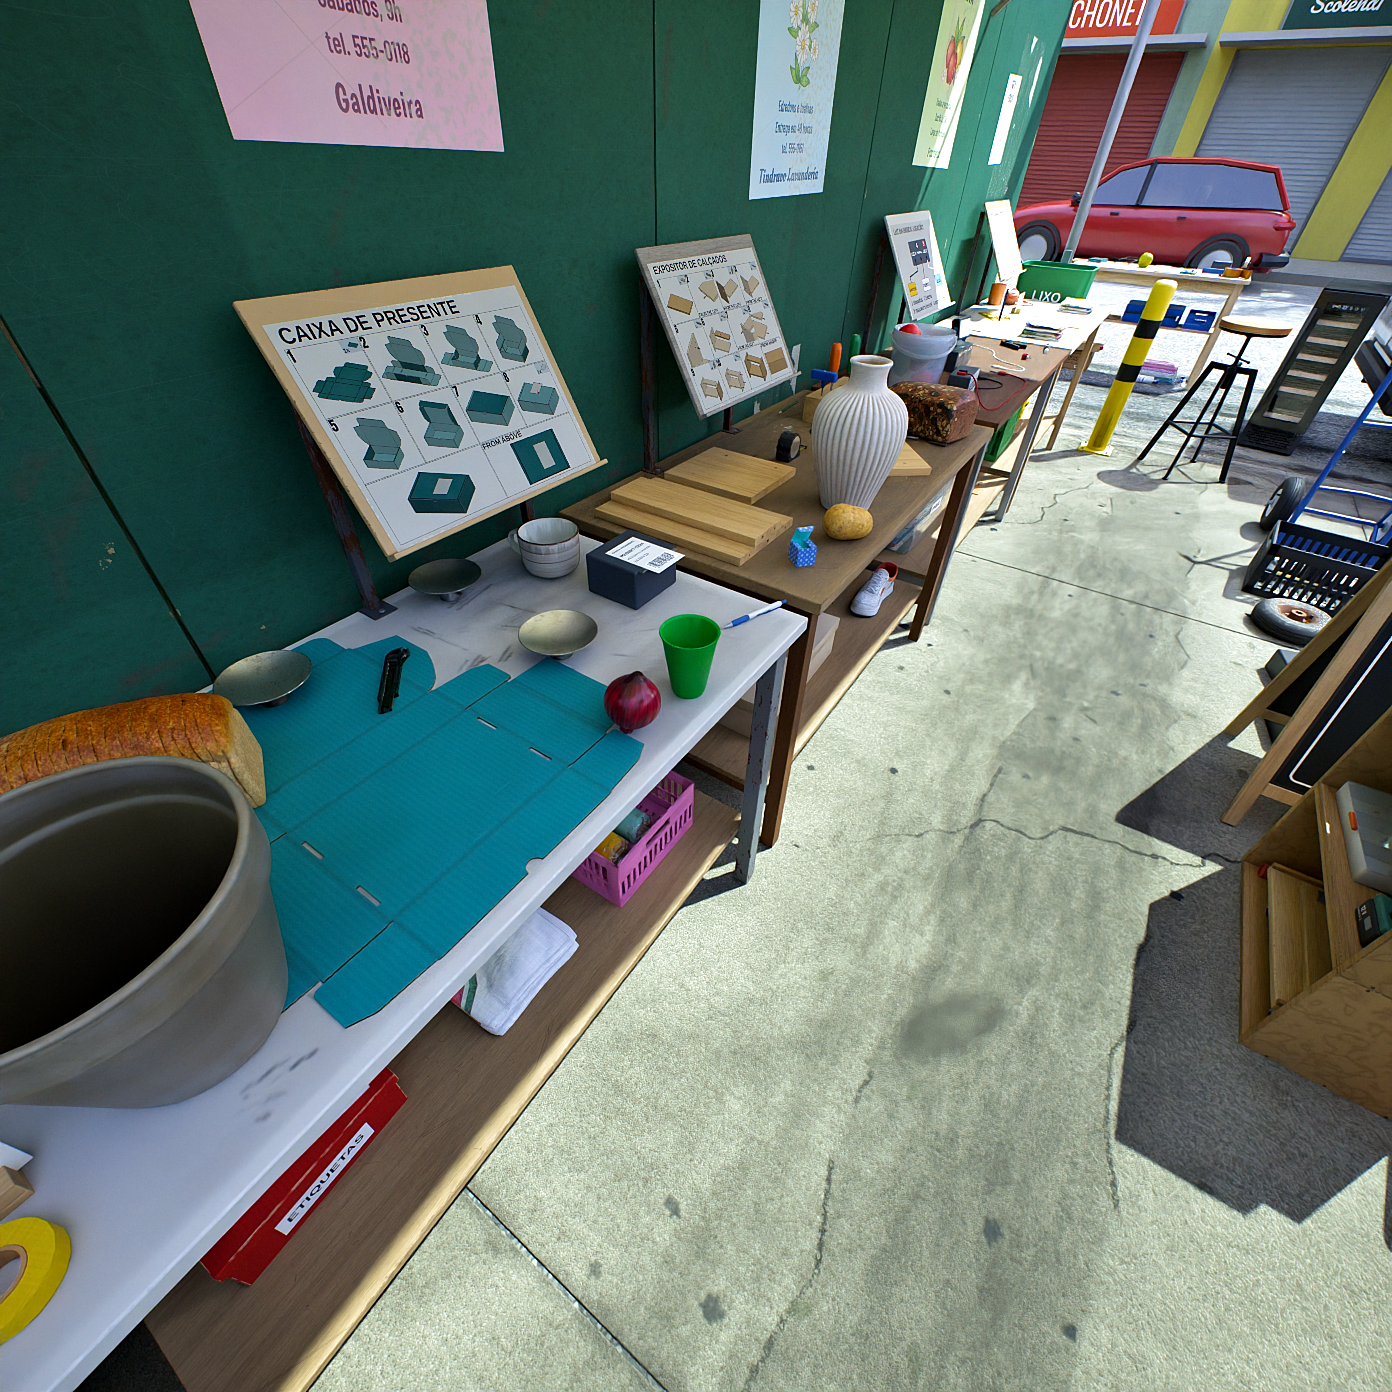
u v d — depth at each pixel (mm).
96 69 641
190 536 861
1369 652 1493
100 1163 494
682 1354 954
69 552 764
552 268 1178
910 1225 1076
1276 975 1321
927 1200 1102
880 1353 960
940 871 1611
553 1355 949
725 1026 1312
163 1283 450
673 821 1348
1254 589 2687
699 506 1346
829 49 1617
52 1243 443
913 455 1657
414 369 921
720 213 1509
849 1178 1123
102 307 708
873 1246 1054
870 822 1723
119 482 778
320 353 830
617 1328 973
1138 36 3137
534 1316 980
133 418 766
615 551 1105
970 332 2936
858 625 2085
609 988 1165
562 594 1136
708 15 1256
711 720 907
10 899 505
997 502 3350
